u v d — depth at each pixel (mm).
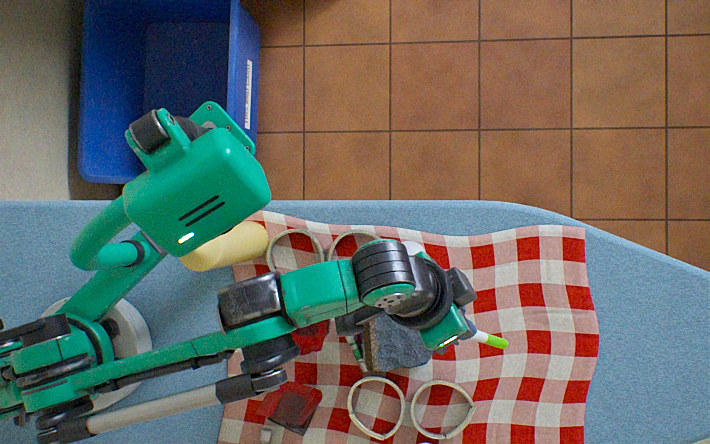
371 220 1005
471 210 987
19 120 1531
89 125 1706
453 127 1842
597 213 1794
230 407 1027
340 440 1006
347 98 1879
